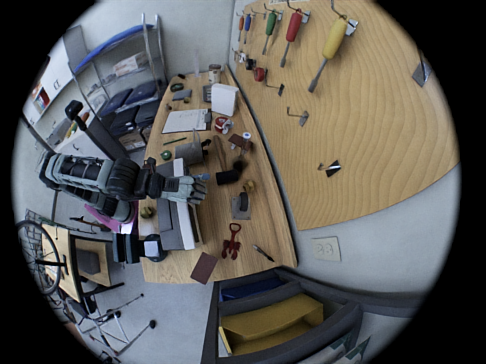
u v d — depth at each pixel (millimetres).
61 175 114
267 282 467
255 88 563
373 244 133
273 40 286
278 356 55
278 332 213
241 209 467
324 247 275
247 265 448
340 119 188
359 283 135
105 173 193
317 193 297
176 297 925
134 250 319
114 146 1240
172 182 278
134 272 949
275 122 457
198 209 526
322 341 59
